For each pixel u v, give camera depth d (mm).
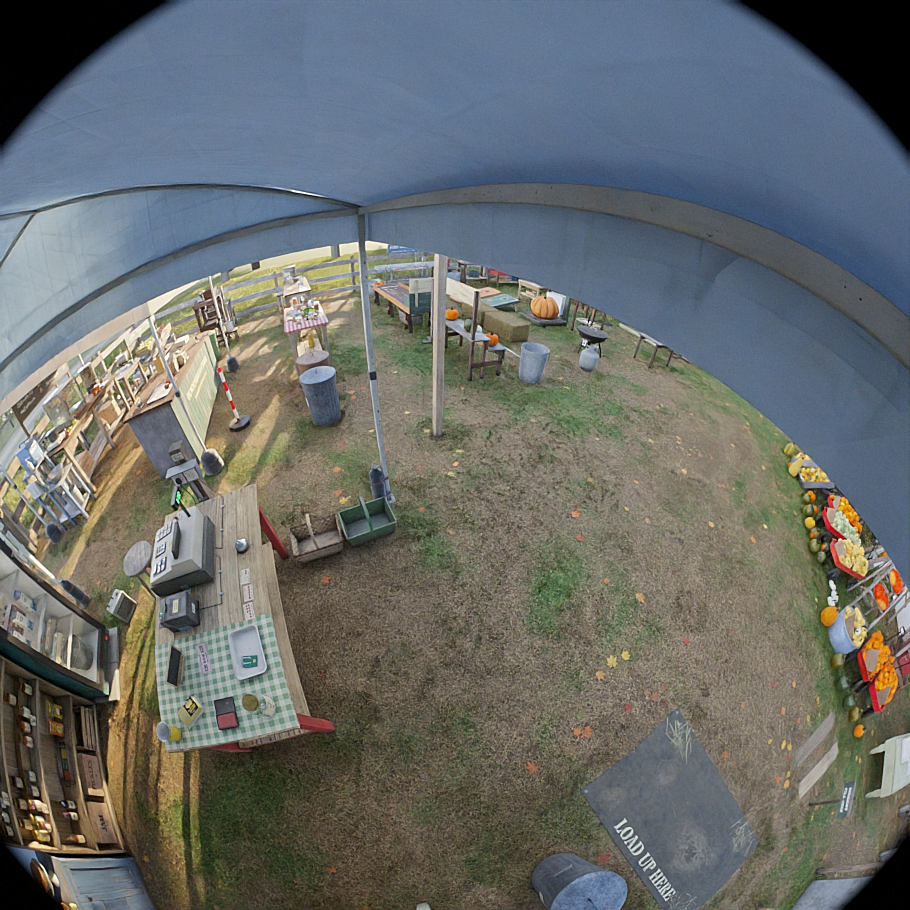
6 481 1387
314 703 1657
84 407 2628
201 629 1215
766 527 2757
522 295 8447
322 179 707
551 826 1168
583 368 4897
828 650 1575
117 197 483
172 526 1409
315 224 1189
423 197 654
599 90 104
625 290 383
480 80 138
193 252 962
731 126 63
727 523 2794
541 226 461
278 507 2721
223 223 946
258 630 1267
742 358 266
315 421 3517
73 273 568
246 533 1629
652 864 832
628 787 1286
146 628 1753
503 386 4309
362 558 2424
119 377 3611
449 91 168
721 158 108
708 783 1162
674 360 6039
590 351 4643
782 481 3382
